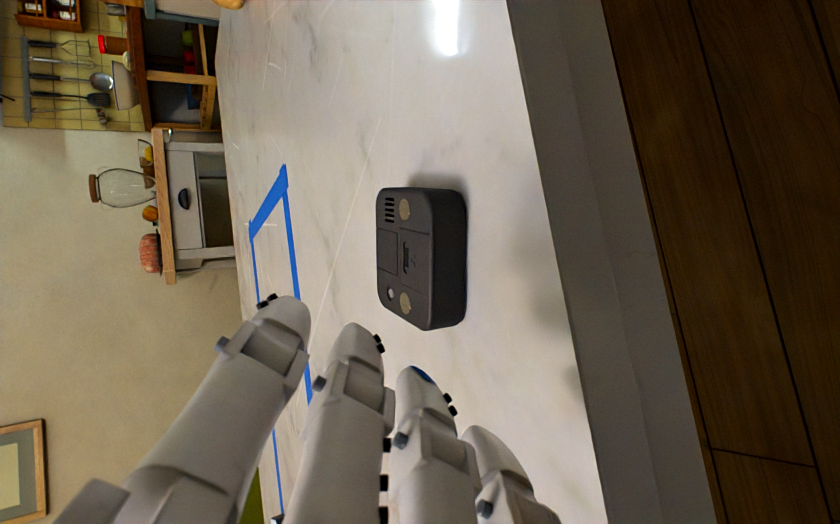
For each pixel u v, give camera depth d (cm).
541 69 14.4
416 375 11.9
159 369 233.4
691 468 15.8
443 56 17.5
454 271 17.0
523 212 14.3
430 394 10.8
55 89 236.1
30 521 199.6
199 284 250.1
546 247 13.5
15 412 204.4
